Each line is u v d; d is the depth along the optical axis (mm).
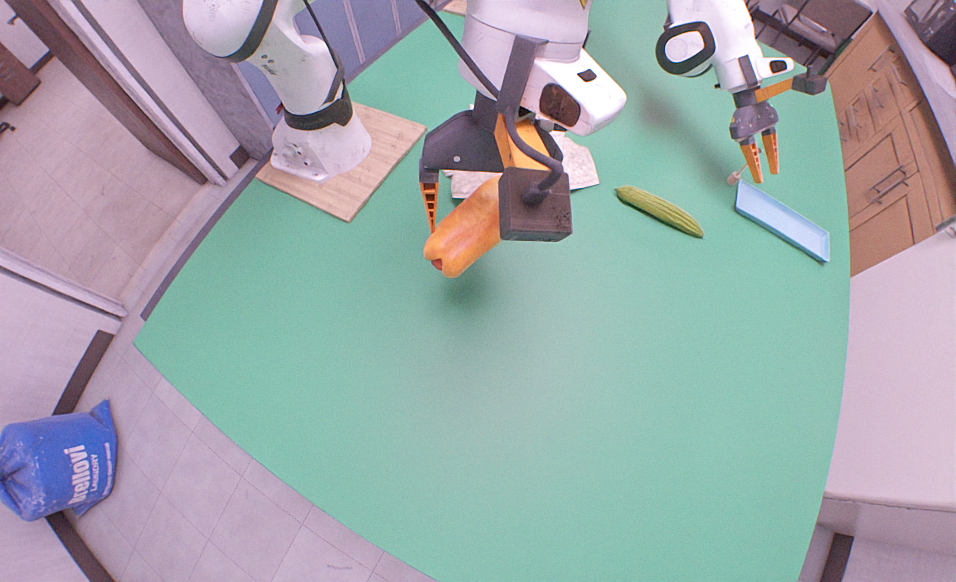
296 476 457
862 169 1098
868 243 974
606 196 634
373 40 1398
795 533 434
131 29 765
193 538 989
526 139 225
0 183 1605
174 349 512
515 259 583
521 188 199
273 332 529
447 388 509
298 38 381
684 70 513
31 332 849
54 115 1855
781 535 434
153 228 1430
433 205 355
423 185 329
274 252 578
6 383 781
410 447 479
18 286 760
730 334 548
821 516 867
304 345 524
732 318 558
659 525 447
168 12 738
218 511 1034
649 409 505
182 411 1147
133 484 1031
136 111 1020
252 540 1010
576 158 618
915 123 819
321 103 490
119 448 1073
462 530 443
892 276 682
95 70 792
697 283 579
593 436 491
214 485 1064
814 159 719
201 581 936
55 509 759
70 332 1015
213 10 268
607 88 216
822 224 645
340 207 598
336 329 534
